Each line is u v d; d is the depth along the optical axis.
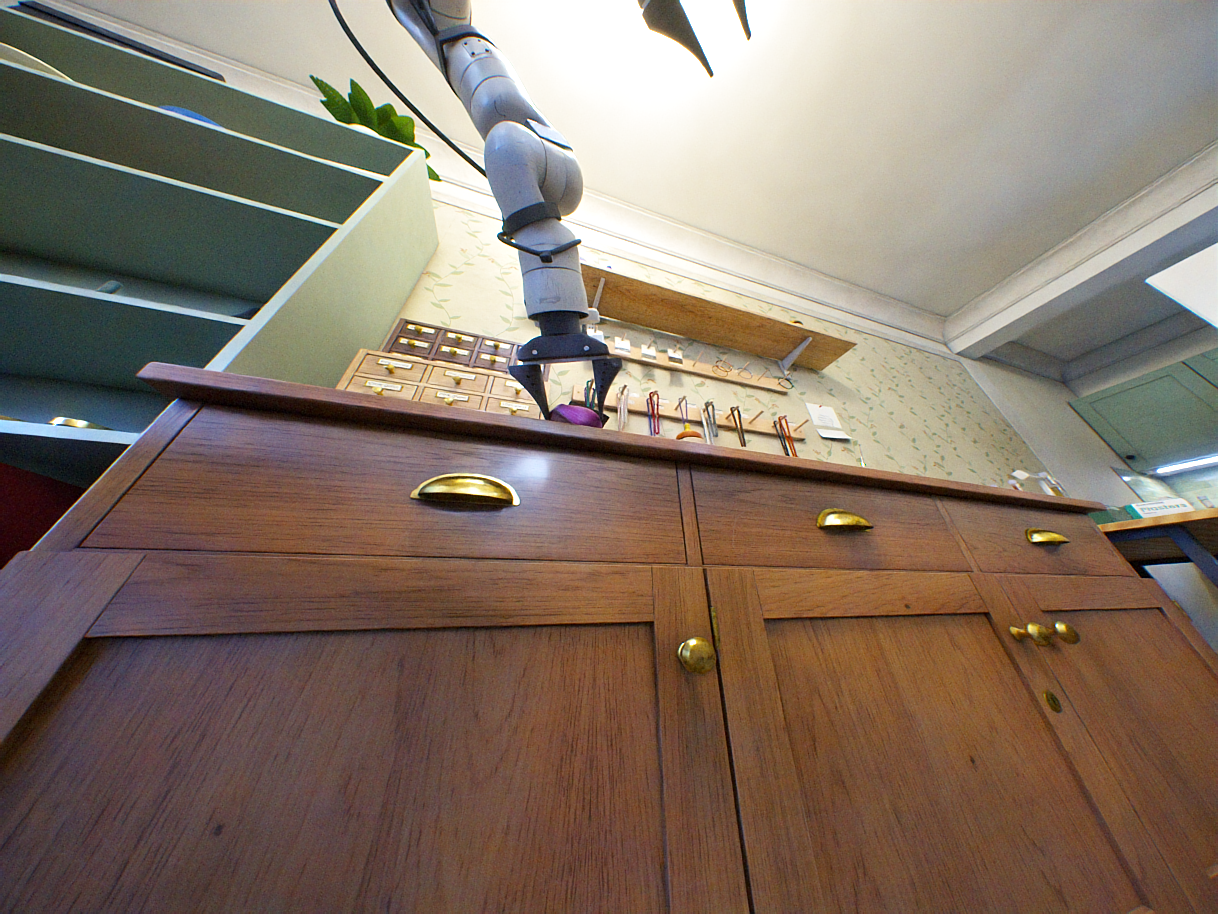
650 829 0.252
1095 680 0.483
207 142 0.712
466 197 1.386
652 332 1.298
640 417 1.040
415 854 0.212
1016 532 0.643
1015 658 0.448
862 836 0.293
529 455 0.399
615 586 0.332
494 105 0.340
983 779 0.354
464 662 0.269
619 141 1.368
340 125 0.851
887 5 1.067
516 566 0.313
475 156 1.393
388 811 0.217
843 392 1.522
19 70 0.615
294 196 0.806
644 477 0.435
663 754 0.273
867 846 0.290
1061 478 1.760
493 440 0.395
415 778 0.229
